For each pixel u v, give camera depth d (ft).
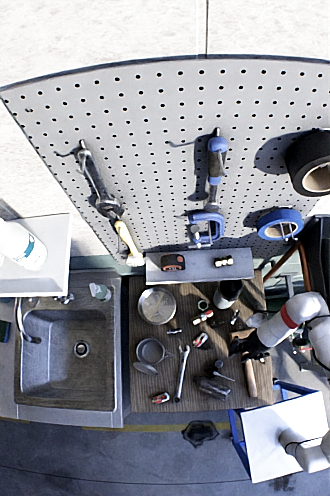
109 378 3.501
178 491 5.253
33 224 2.206
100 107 1.154
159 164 1.575
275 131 1.313
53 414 3.389
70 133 1.293
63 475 5.496
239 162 1.565
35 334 4.097
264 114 1.207
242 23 0.849
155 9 0.802
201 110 1.196
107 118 1.221
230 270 2.809
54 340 4.463
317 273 2.533
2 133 1.327
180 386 3.450
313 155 1.250
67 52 0.944
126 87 1.060
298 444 2.841
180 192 1.866
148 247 2.791
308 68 0.940
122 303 4.055
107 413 3.362
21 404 3.441
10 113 1.206
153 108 1.179
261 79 1.018
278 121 1.245
